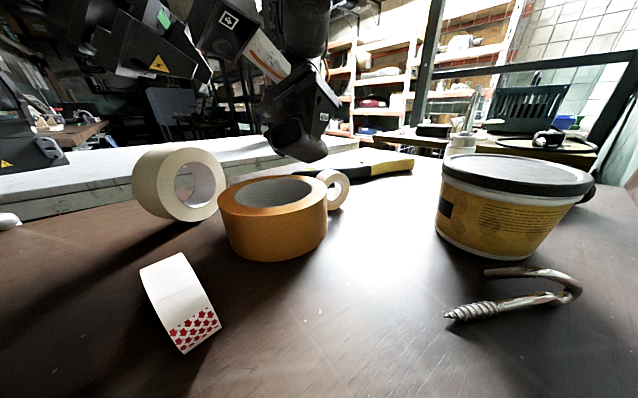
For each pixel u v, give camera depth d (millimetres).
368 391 97
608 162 530
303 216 170
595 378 100
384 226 230
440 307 137
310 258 183
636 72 579
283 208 167
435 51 895
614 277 158
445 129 568
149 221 247
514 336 119
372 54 3049
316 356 111
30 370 107
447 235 199
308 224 178
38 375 105
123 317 133
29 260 186
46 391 99
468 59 2267
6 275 169
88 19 146
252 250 175
